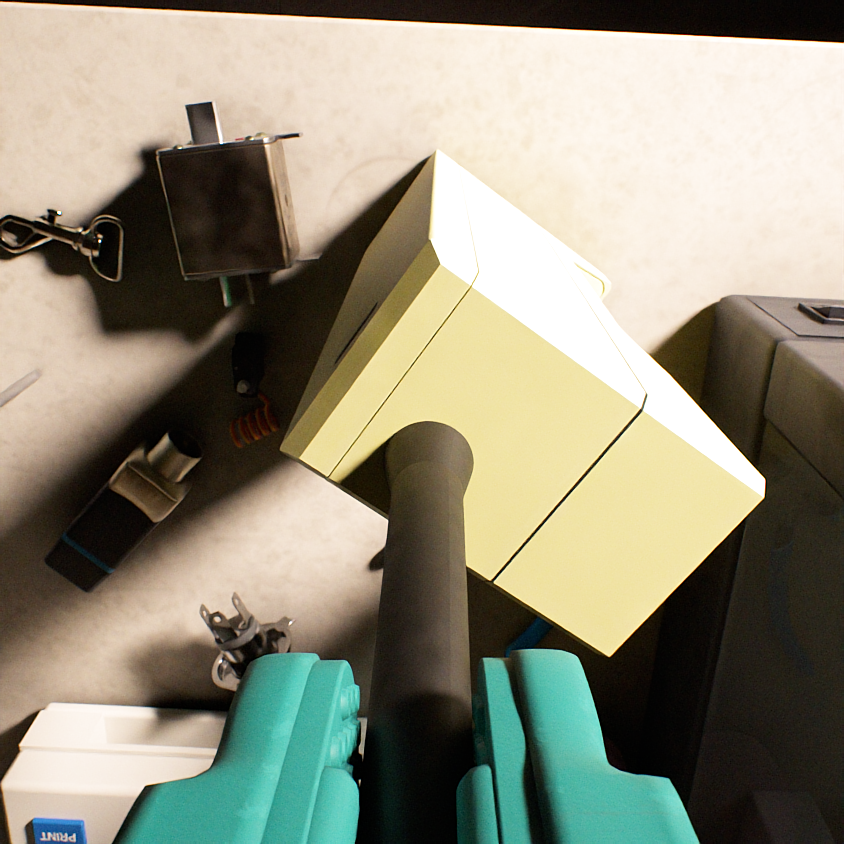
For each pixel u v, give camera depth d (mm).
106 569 411
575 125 358
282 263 352
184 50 350
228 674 433
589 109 356
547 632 441
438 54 349
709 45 346
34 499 426
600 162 363
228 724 80
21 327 394
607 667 457
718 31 1051
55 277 385
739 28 1050
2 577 443
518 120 358
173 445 389
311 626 451
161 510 397
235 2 1049
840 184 365
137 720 460
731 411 354
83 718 455
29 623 453
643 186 367
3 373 402
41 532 433
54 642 457
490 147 362
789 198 367
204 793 67
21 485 423
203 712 463
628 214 371
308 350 396
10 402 408
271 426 396
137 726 462
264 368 399
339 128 360
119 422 410
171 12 345
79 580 415
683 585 406
